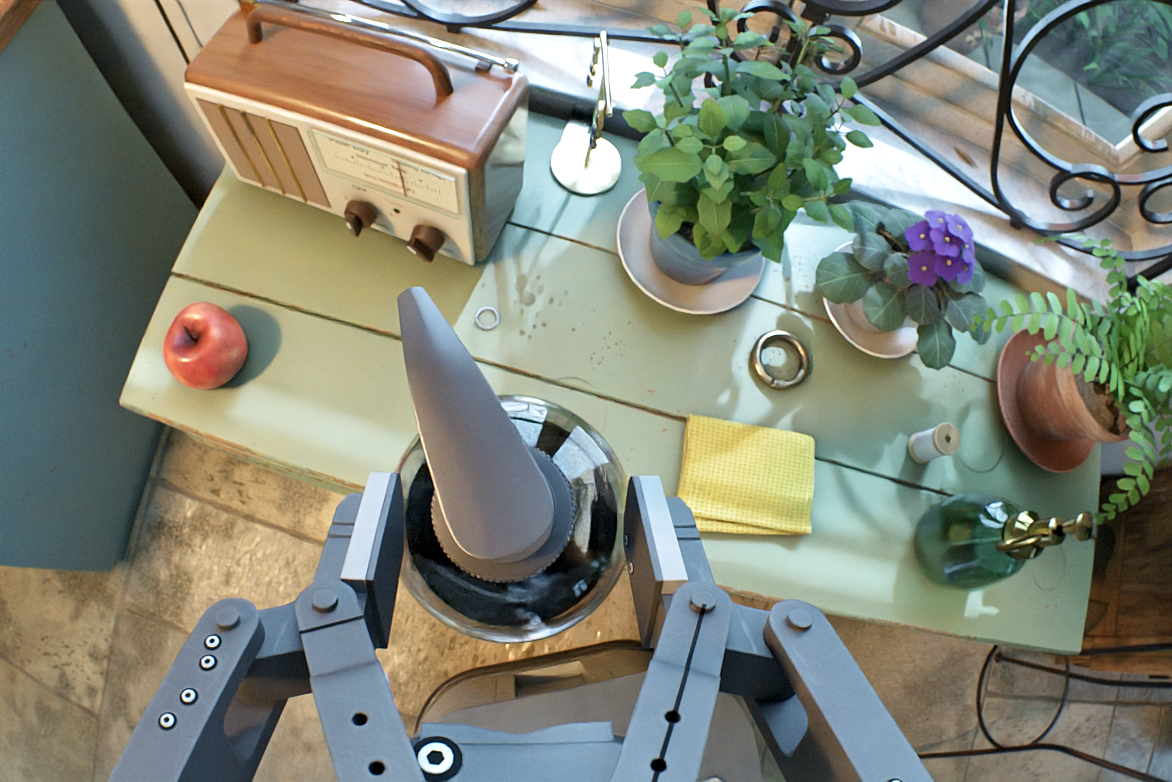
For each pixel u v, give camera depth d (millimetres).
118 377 836
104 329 772
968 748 1080
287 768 916
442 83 408
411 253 563
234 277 534
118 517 904
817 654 112
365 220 497
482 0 618
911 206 626
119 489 895
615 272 586
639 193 589
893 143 645
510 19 615
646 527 141
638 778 84
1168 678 912
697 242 478
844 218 382
